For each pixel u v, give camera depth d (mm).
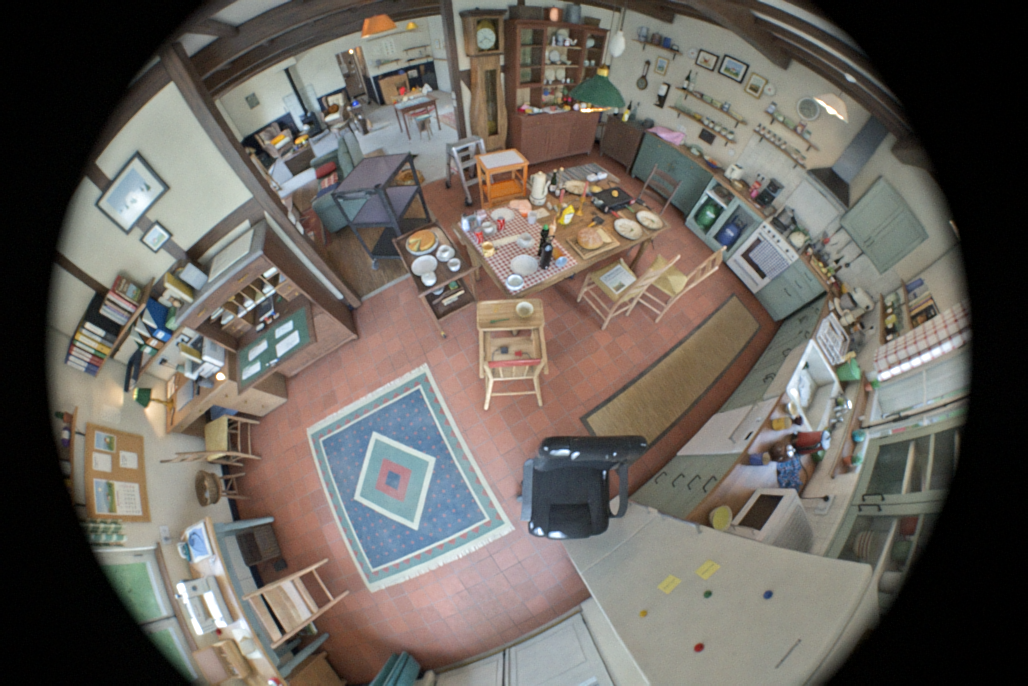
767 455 955
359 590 1425
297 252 1618
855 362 1033
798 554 343
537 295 2522
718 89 1734
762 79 1203
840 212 1310
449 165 2869
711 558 608
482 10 1380
